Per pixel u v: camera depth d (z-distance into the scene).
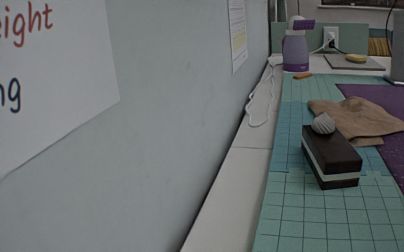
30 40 0.132
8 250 0.118
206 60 0.434
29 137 0.135
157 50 0.279
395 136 0.436
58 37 0.151
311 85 0.769
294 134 0.495
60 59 0.155
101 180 0.200
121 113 0.224
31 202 0.137
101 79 0.195
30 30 0.131
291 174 0.381
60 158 0.160
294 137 0.484
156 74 0.280
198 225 0.332
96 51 0.187
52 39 0.147
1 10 0.111
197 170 0.411
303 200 0.326
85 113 0.180
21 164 0.130
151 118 0.274
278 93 0.785
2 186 0.119
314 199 0.324
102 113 0.201
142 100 0.256
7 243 0.118
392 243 0.236
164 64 0.296
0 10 0.110
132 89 0.239
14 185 0.126
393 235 0.245
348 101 0.593
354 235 0.258
